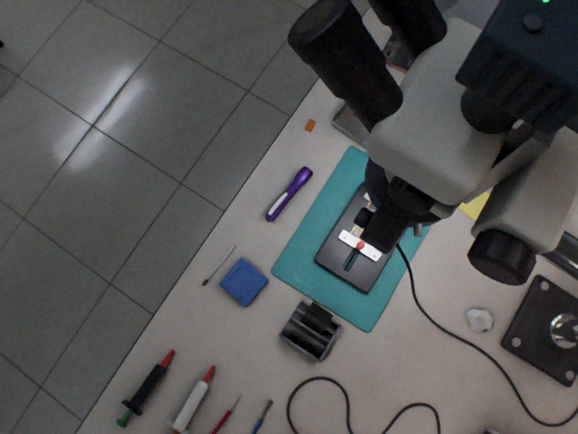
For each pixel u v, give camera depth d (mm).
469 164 271
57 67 1589
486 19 727
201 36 1608
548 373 592
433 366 607
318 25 239
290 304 628
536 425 587
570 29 190
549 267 636
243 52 1591
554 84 189
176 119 1535
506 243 280
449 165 272
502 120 255
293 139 683
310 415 594
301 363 610
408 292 630
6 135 1531
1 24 1639
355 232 635
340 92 267
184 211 1462
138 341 618
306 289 629
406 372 606
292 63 1579
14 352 1363
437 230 650
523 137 271
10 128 1537
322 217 652
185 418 579
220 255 644
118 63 1588
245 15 1627
